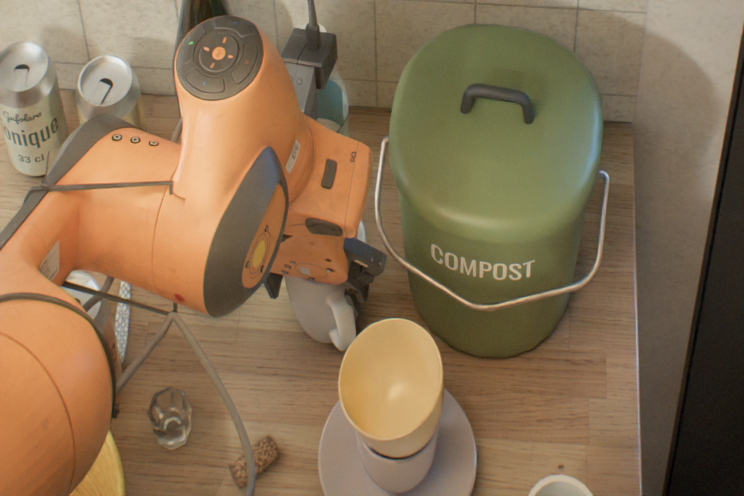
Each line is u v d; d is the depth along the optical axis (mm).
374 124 1758
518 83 1518
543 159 1471
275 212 1274
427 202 1456
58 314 1066
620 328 1614
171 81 1771
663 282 1928
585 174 1467
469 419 1561
